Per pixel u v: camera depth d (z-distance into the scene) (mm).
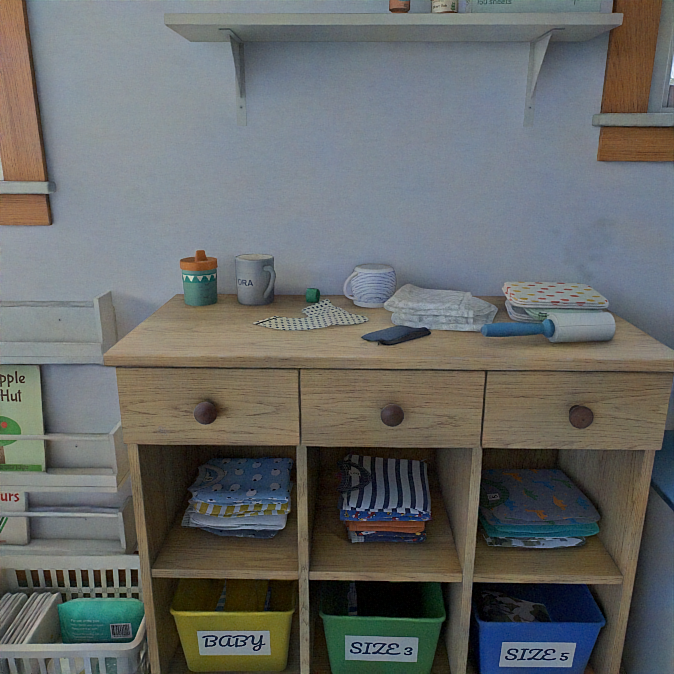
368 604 1331
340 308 1253
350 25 1086
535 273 1382
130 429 1030
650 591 1243
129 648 1196
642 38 1225
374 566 1147
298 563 1124
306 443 1032
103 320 1356
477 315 1181
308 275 1393
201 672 1250
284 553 1183
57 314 1418
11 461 1489
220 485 1242
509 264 1377
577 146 1303
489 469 1494
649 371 988
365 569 1138
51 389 1485
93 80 1284
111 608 1375
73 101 1296
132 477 1079
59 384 1480
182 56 1267
